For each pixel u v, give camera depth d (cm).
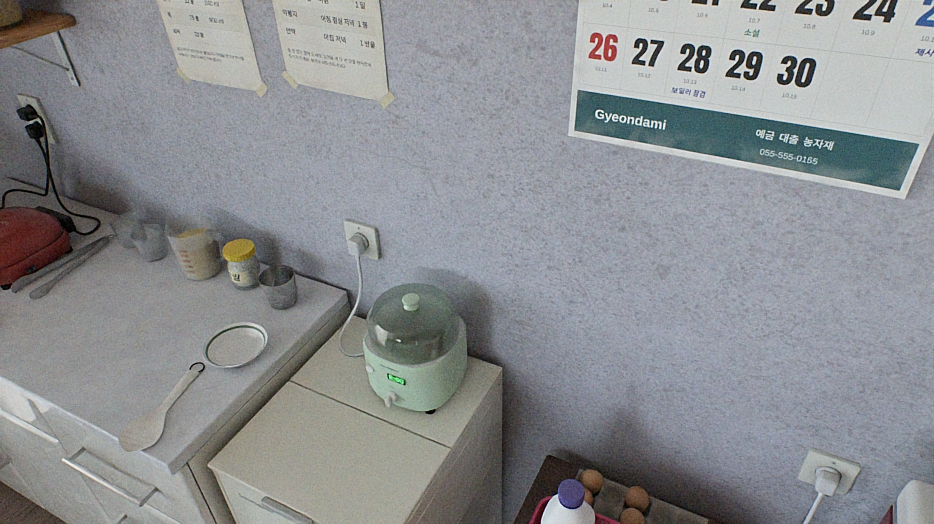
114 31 126.8
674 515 118.2
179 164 141.4
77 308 134.8
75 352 124.2
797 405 100.2
